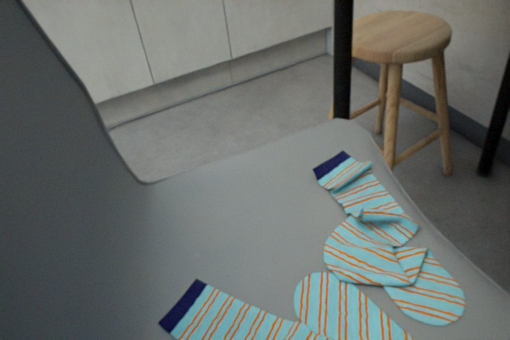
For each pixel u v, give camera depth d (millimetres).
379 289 442
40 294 282
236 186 607
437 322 393
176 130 1686
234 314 450
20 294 256
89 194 446
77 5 1445
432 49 905
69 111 450
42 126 385
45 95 406
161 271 496
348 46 741
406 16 1070
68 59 1526
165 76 1716
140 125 1769
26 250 288
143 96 1790
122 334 382
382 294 436
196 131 1654
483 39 1159
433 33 958
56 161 393
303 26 1859
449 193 1161
